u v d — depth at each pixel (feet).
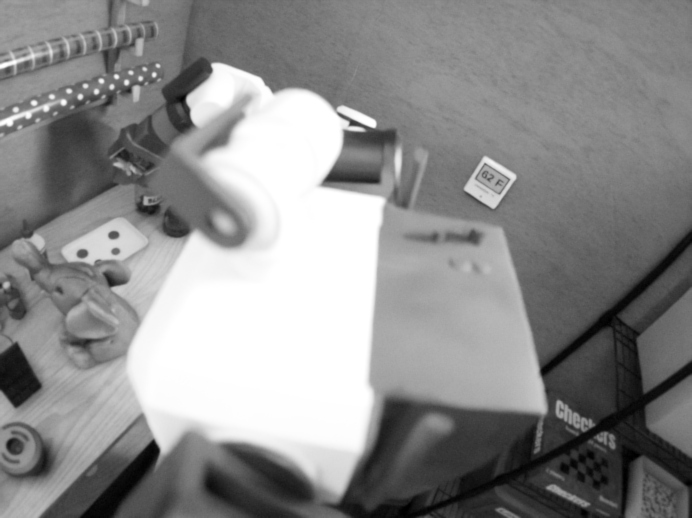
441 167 2.793
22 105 1.967
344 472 0.807
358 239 1.102
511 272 1.088
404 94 2.642
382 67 2.611
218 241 0.705
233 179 0.642
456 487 3.974
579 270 2.641
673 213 2.098
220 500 0.620
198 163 0.622
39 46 1.827
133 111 3.231
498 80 2.295
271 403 0.748
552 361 3.037
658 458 1.843
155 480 0.622
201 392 0.749
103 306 2.023
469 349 0.877
